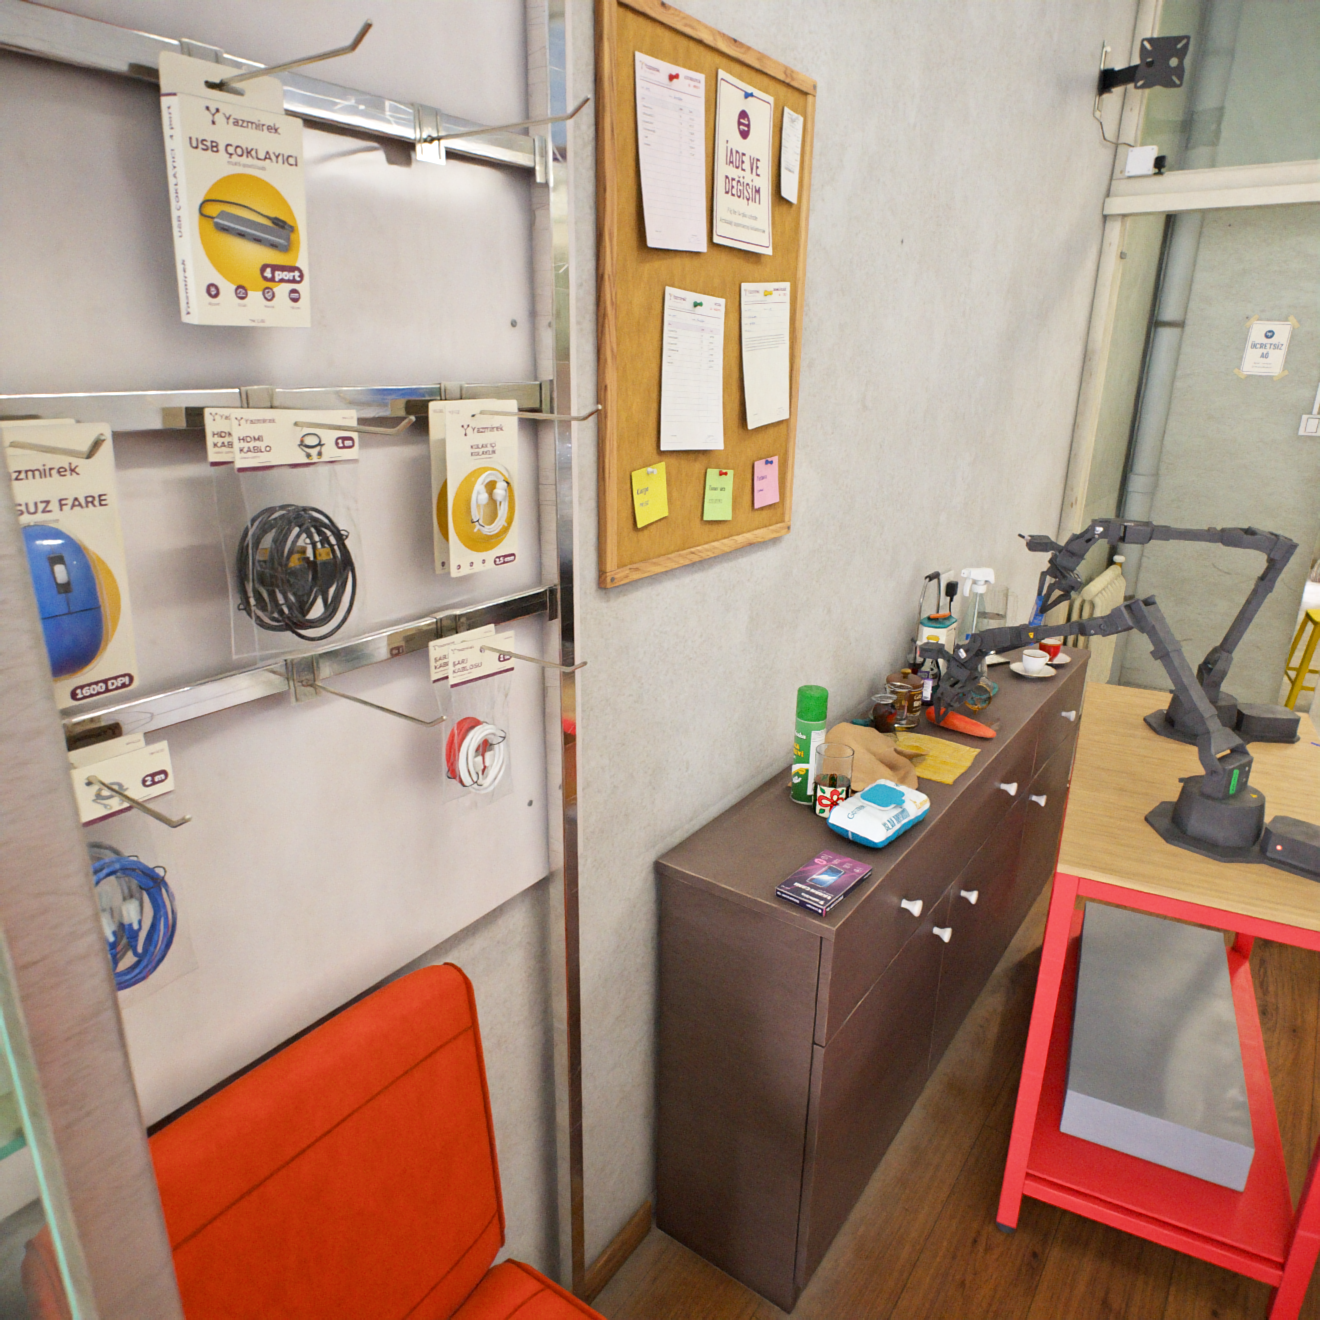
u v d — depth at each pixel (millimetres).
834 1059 1458
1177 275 3884
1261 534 1870
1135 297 3704
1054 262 2694
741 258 1358
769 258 1420
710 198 1268
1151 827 1630
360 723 945
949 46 1821
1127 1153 1748
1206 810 1557
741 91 1276
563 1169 1406
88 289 668
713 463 1405
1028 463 2893
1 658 288
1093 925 2278
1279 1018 2338
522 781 1171
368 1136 952
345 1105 925
